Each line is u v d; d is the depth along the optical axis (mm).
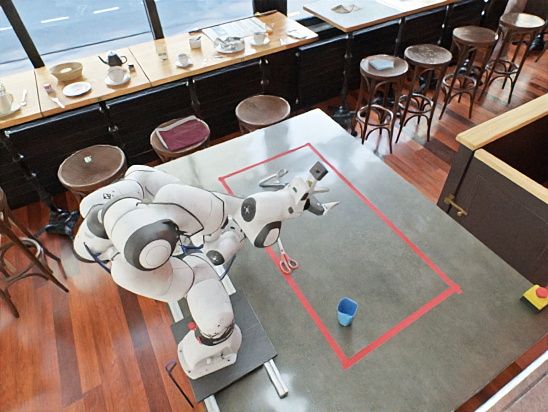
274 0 3101
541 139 2410
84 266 2626
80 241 1059
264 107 2564
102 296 2447
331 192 1831
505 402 968
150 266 745
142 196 1256
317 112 2358
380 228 1654
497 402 969
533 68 4493
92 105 2838
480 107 3917
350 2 3128
